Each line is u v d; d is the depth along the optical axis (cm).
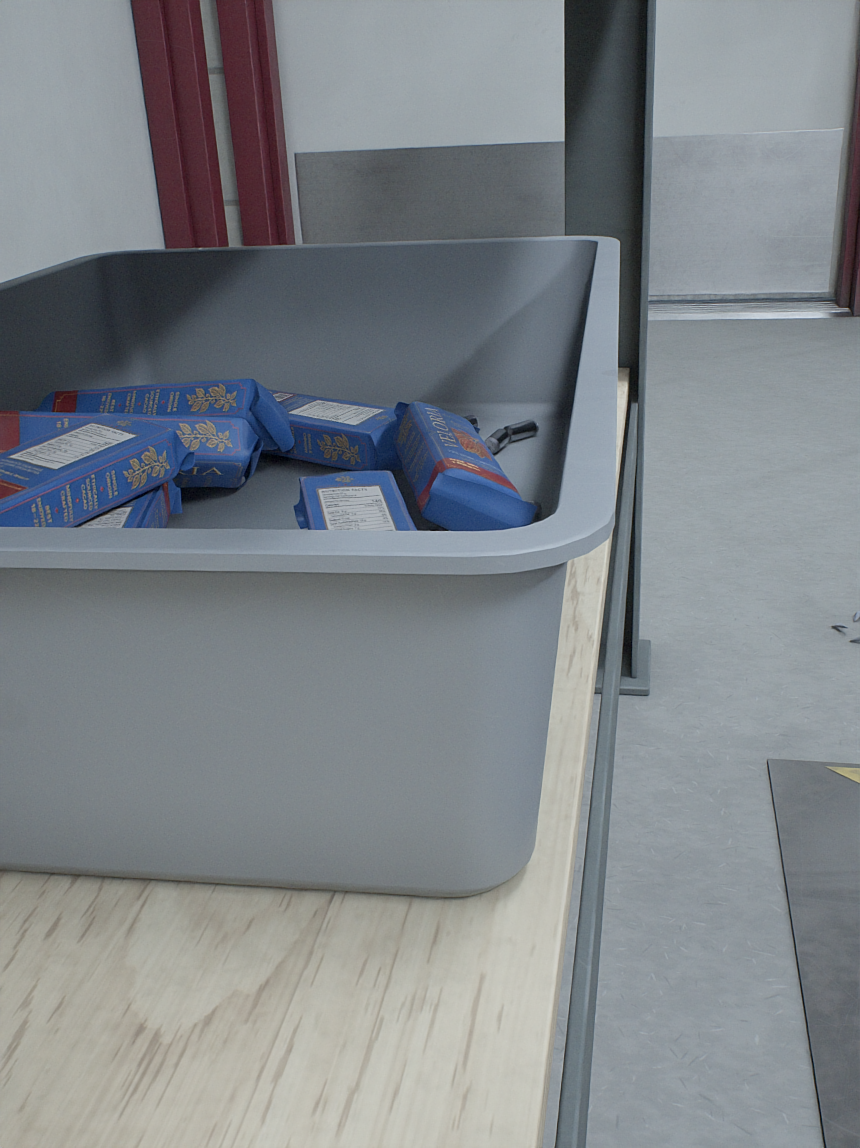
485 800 22.4
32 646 22.0
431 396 59.1
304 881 24.2
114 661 21.9
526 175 185.4
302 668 21.3
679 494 105.5
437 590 20.0
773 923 51.7
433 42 179.9
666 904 53.3
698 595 84.8
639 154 63.8
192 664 21.6
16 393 49.9
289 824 23.4
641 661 74.4
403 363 58.8
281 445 50.0
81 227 157.6
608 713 33.4
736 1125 41.9
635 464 63.1
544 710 22.2
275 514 46.3
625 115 63.2
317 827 23.3
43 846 24.8
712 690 71.6
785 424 124.7
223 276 58.9
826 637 77.5
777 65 172.3
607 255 49.5
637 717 69.0
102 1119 19.4
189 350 60.4
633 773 63.5
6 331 49.5
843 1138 40.8
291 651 21.1
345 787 22.6
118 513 40.0
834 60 170.6
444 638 20.5
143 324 60.4
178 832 24.0
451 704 21.2
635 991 48.3
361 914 23.9
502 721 21.5
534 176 185.2
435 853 23.2
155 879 25.4
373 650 20.8
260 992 22.0
